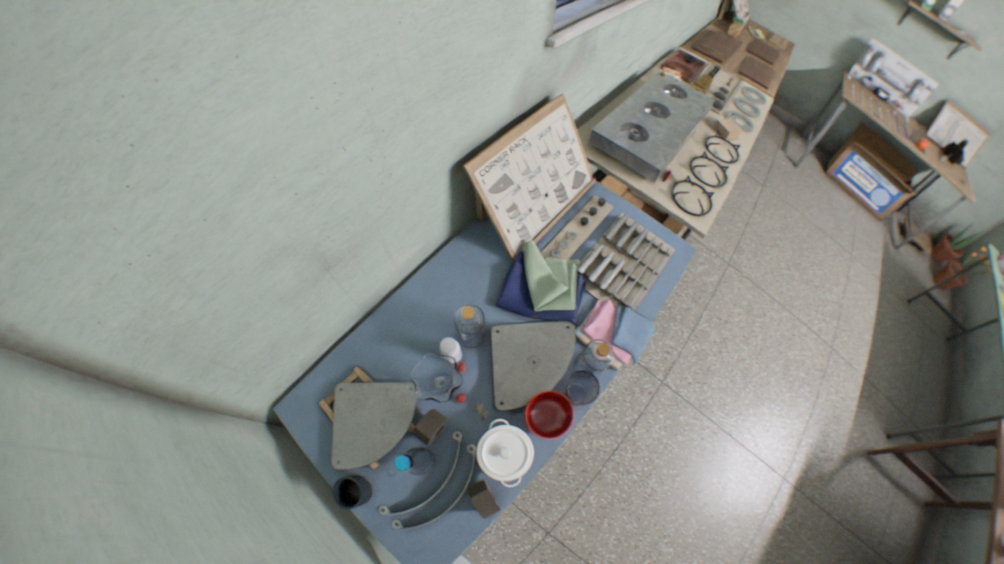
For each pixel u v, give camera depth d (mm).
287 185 580
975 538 741
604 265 1064
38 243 263
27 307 273
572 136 1139
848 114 2134
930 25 1236
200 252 502
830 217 2117
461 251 1137
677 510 1324
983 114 1229
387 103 647
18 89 179
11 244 232
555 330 983
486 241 1153
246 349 717
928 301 1727
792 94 2442
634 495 1377
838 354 1615
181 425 566
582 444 1506
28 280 265
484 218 1183
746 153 1353
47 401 285
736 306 1805
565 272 1063
